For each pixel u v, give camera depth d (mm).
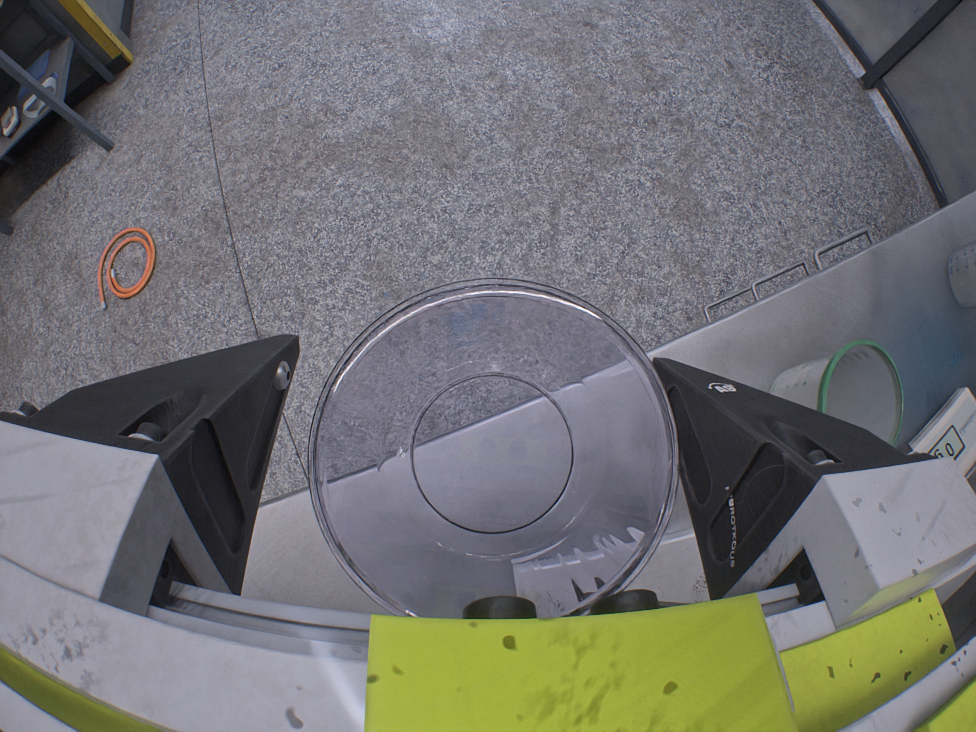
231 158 1353
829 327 384
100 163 1364
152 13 1451
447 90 1372
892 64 1184
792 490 63
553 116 1362
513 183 1337
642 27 1409
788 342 382
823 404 279
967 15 647
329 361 1284
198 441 62
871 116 1392
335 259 1314
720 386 100
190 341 1290
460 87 1373
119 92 1400
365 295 1303
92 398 63
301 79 1383
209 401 69
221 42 1412
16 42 857
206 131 1366
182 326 1295
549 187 1336
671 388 110
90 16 1043
